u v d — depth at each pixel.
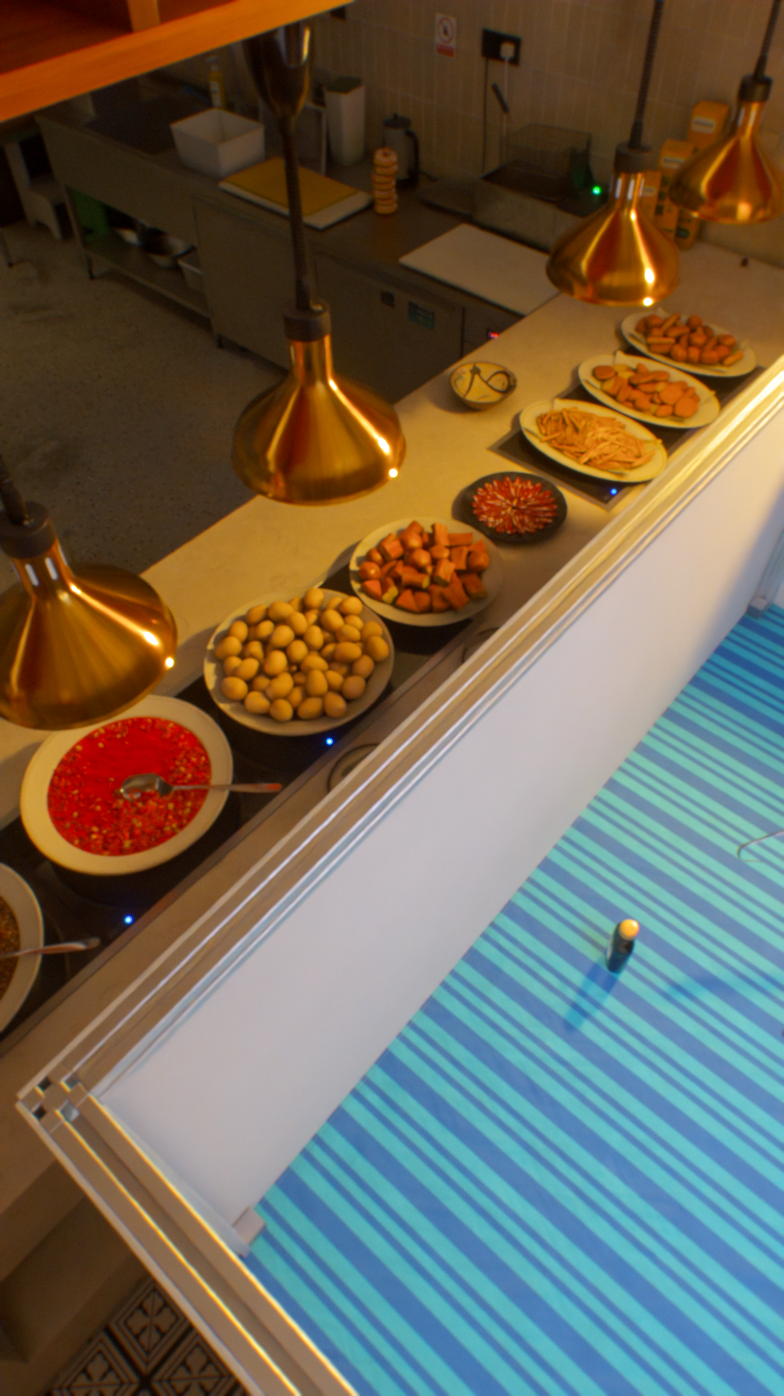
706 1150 1.495
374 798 0.876
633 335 2.729
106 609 1.258
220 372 4.300
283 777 1.775
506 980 1.682
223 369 4.316
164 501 3.706
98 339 4.505
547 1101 1.548
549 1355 1.326
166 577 2.133
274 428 1.424
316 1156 1.499
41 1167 1.344
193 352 4.415
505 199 3.261
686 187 2.177
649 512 1.147
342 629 1.865
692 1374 1.310
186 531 3.587
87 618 1.238
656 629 1.592
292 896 0.823
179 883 1.633
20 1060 1.442
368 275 3.352
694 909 1.765
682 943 1.722
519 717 1.221
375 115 3.804
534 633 1.008
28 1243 1.433
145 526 3.610
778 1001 1.649
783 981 1.672
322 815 0.865
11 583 3.417
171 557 2.176
